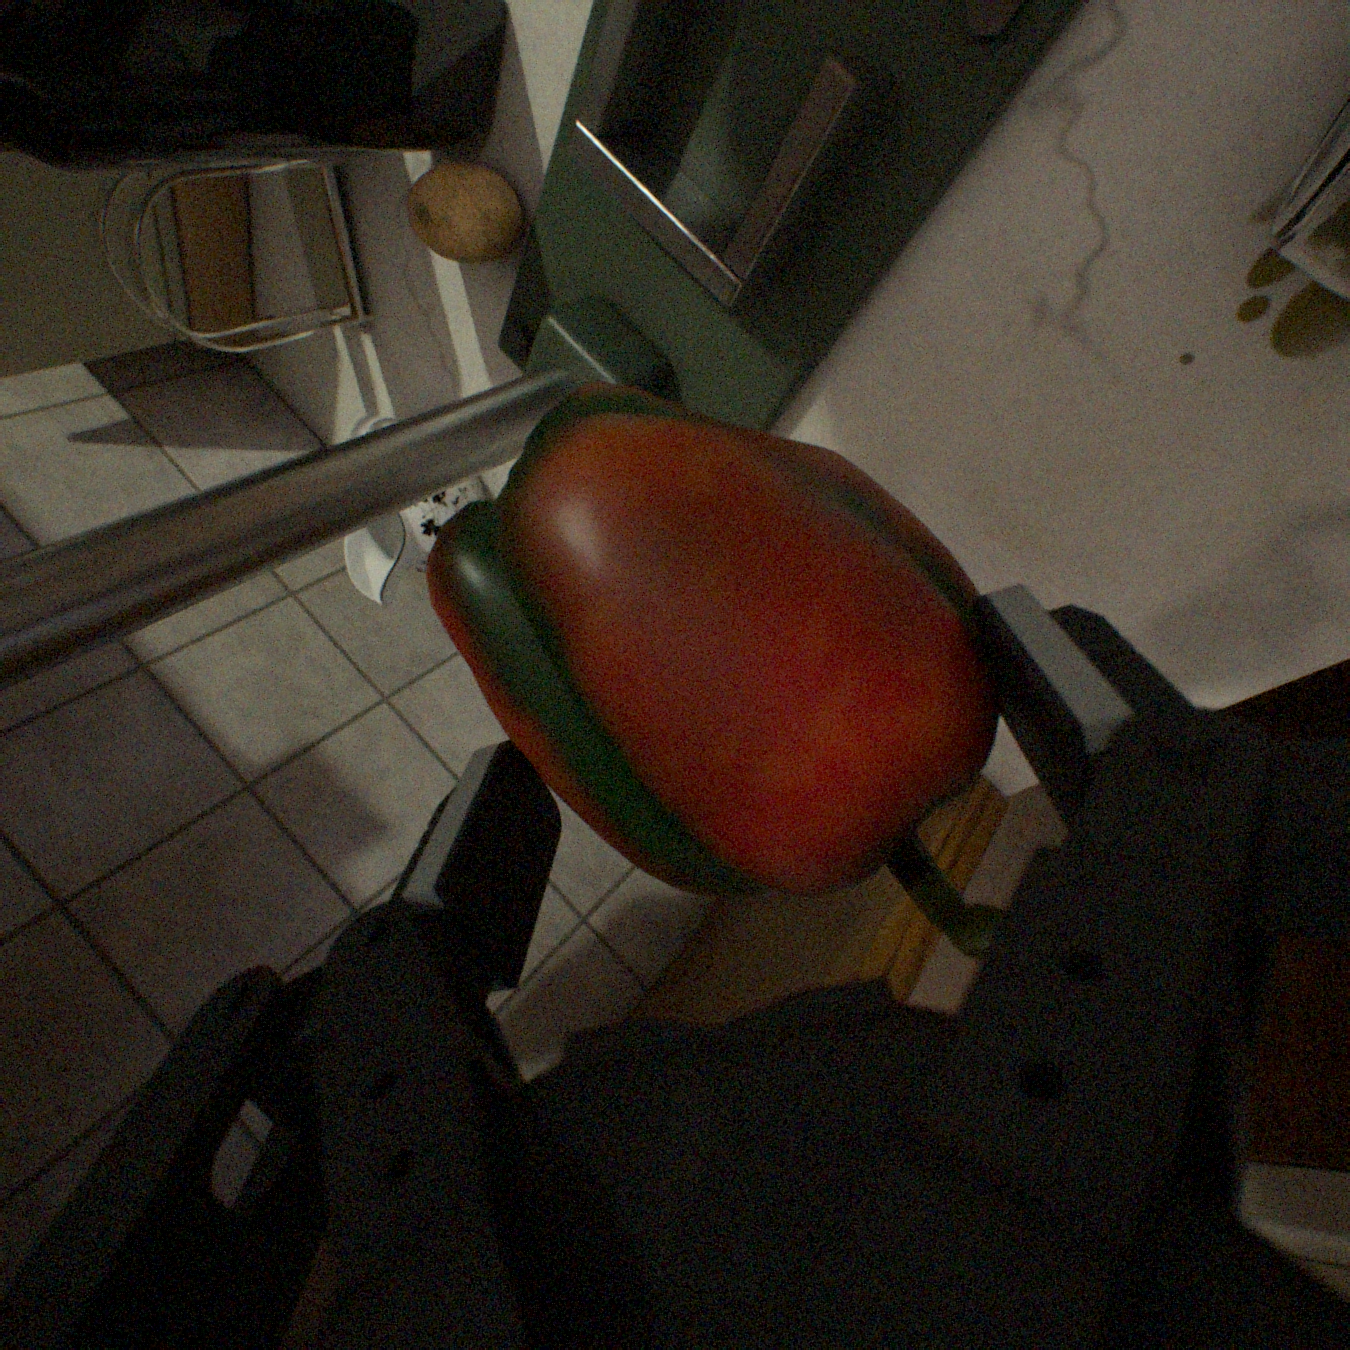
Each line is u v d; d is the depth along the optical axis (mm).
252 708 475
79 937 386
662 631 93
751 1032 64
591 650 97
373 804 477
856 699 92
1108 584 278
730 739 93
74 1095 358
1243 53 194
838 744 91
